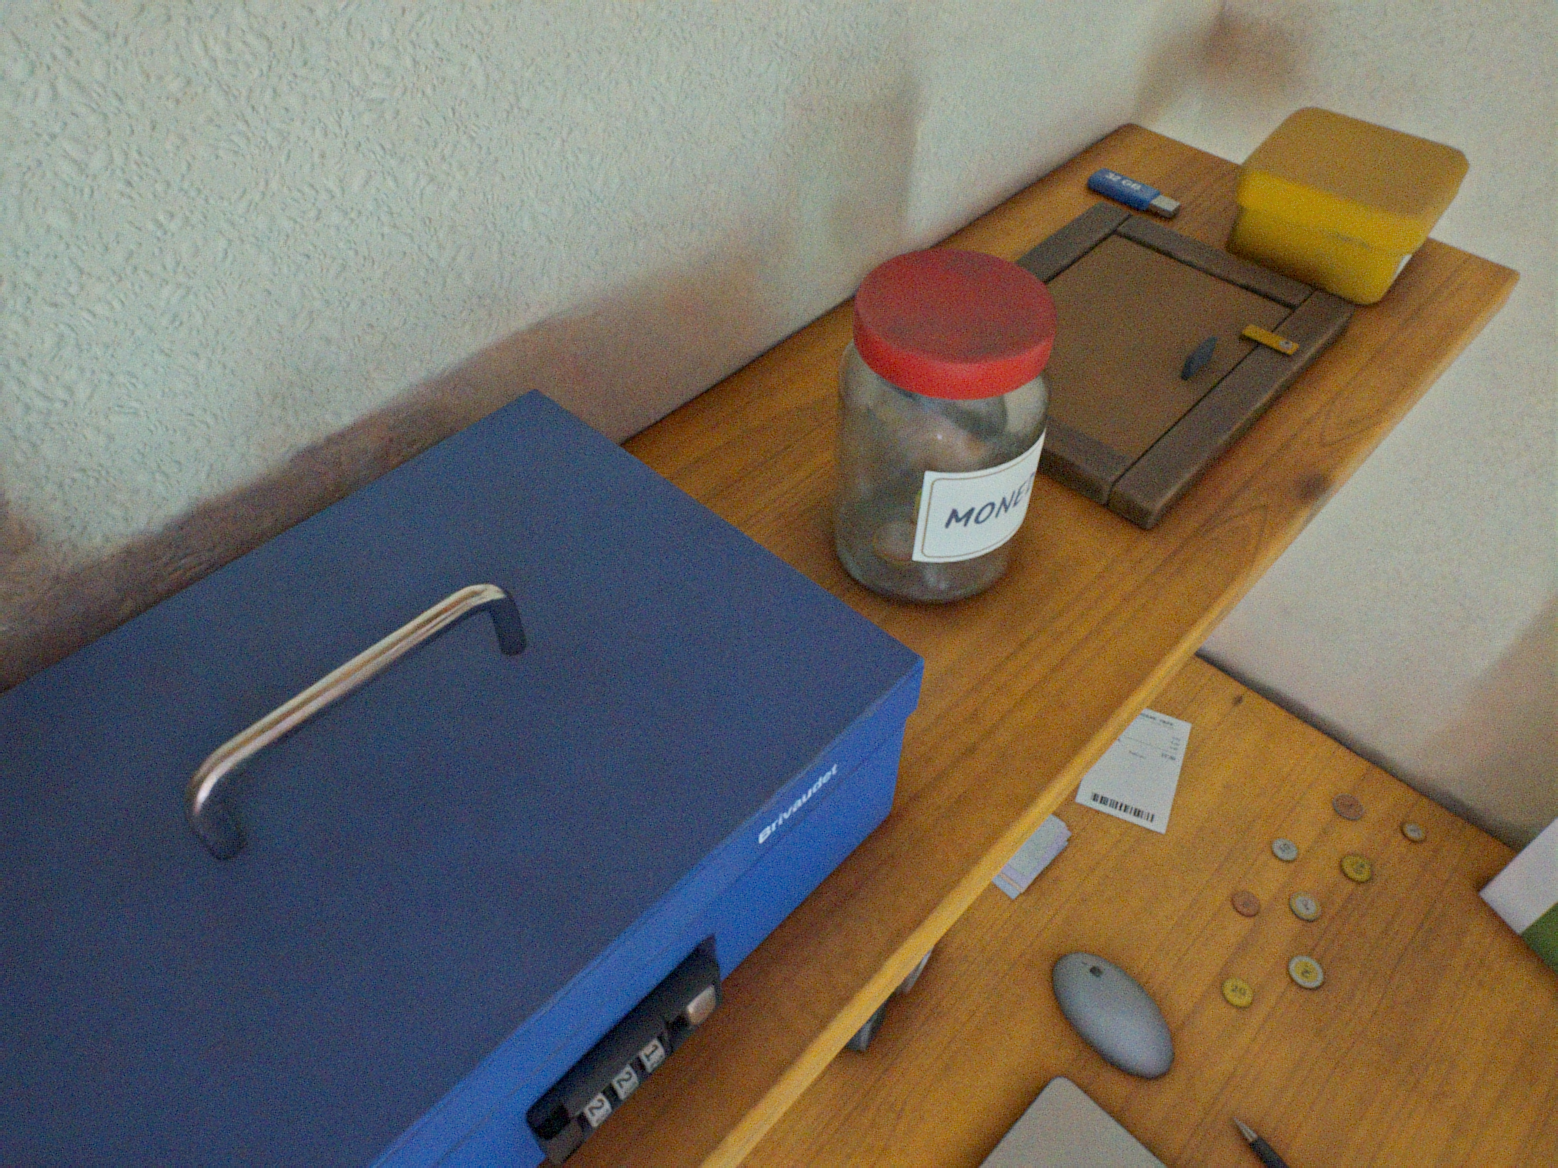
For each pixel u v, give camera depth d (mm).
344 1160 237
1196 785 967
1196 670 1049
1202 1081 805
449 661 325
